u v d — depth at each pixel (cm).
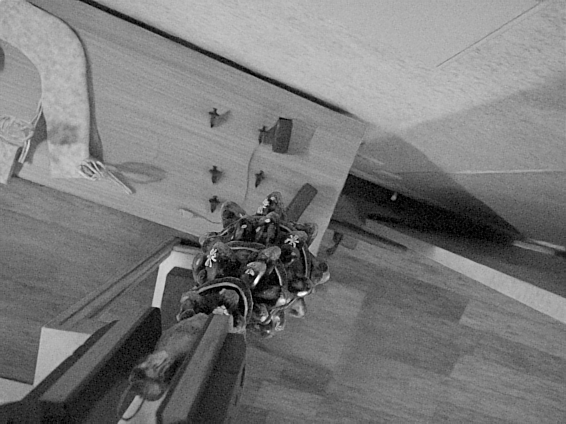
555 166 44.5
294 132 51.0
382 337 149.5
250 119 49.9
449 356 155.6
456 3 13.8
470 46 16.4
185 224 51.3
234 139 50.1
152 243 129.8
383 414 156.6
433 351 154.1
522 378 163.0
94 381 6.6
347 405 153.3
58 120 46.0
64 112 45.8
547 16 20.1
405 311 148.7
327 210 53.8
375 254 142.2
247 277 12.4
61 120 46.0
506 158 48.7
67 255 126.6
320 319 144.2
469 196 91.8
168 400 6.1
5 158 46.0
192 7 37.8
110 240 127.6
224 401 6.6
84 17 44.9
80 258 127.4
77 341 52.7
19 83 45.3
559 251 128.7
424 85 35.4
